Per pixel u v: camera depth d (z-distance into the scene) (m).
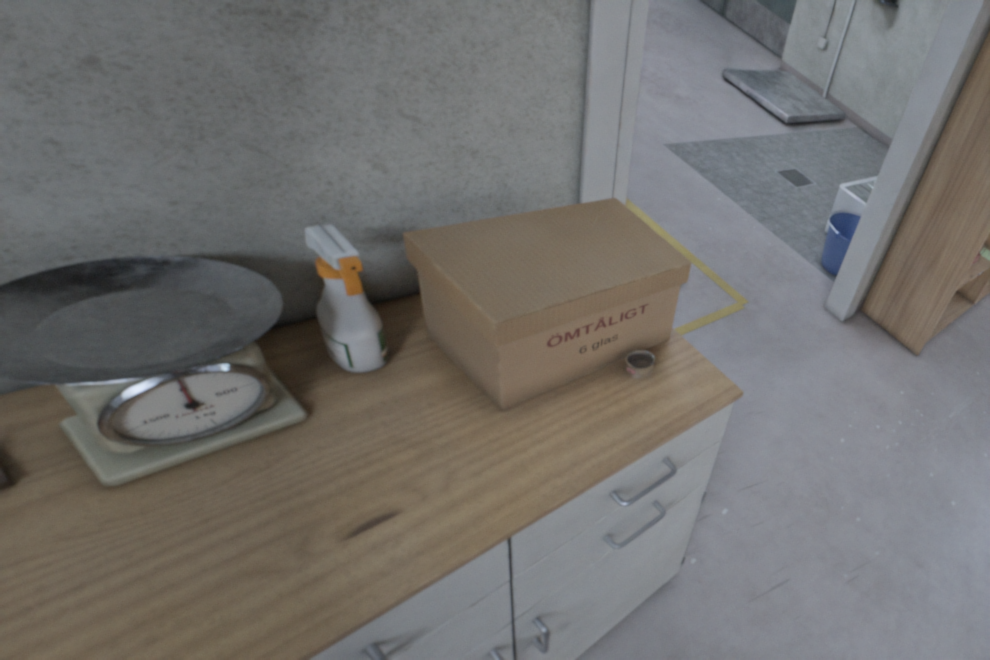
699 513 1.647
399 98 0.714
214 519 0.589
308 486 0.644
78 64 0.505
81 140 0.533
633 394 0.922
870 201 2.297
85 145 0.536
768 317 2.415
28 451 0.565
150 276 0.584
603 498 0.860
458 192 0.846
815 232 3.106
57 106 0.510
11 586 0.499
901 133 2.115
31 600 0.498
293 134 0.653
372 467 0.686
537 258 0.797
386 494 0.672
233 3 0.556
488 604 0.779
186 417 0.597
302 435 0.678
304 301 0.769
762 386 2.114
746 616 1.497
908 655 1.612
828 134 4.239
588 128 0.943
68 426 0.581
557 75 0.858
